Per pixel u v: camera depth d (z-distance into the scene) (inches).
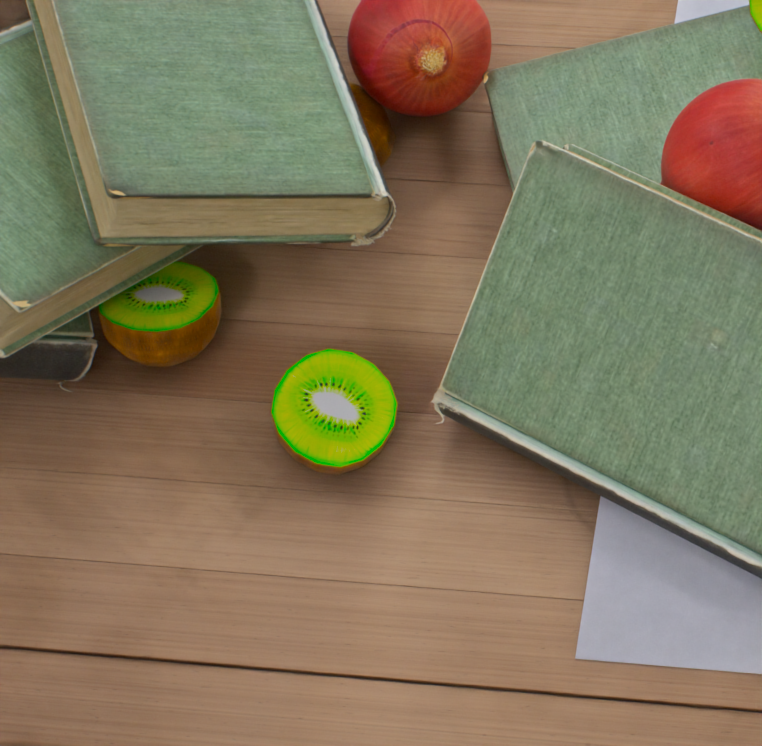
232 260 39.93
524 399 36.18
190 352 37.84
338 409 36.56
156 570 36.73
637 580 36.02
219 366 38.76
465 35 39.37
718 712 34.77
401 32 38.89
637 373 35.37
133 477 37.70
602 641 35.49
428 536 36.73
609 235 35.37
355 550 36.68
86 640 36.14
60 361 37.69
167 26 37.72
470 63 39.62
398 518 36.94
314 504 37.19
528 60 40.16
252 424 38.09
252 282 39.64
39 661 36.00
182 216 36.02
